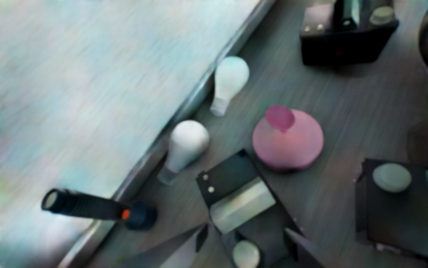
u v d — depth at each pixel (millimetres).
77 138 228
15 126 181
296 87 309
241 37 390
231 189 203
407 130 226
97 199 206
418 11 300
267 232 172
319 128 224
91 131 238
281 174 251
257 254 162
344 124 254
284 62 344
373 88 265
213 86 375
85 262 282
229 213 175
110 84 236
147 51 259
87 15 194
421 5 304
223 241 181
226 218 176
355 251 190
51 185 224
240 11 383
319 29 272
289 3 425
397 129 230
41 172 211
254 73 357
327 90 287
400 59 272
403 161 212
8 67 164
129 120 274
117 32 222
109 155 269
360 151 232
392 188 152
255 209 178
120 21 220
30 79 178
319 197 223
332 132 254
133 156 302
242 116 318
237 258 161
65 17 182
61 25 182
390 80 262
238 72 308
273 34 392
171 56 292
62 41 186
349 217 205
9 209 200
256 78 349
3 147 180
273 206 181
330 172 232
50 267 259
